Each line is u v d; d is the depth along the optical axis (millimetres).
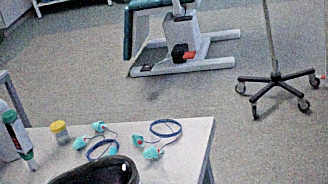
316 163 2093
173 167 1066
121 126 1278
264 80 2654
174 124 1223
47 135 1331
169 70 3243
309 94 2608
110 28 4387
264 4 2397
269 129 2421
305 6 3743
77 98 3281
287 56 3067
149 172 1071
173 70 3235
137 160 1124
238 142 2393
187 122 1216
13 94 1877
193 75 3157
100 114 3001
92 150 1205
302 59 2981
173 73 3254
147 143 1177
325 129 2293
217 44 3496
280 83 2573
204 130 1165
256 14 3831
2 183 1168
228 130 2508
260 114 2562
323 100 2519
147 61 3532
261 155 2254
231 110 2671
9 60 4348
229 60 3111
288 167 2124
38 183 1133
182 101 2894
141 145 1157
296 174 2067
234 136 2447
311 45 3120
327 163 2071
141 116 2857
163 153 1123
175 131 1193
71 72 3709
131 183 872
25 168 1206
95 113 3029
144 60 3562
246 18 3805
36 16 5458
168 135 1154
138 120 2825
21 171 1198
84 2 5428
